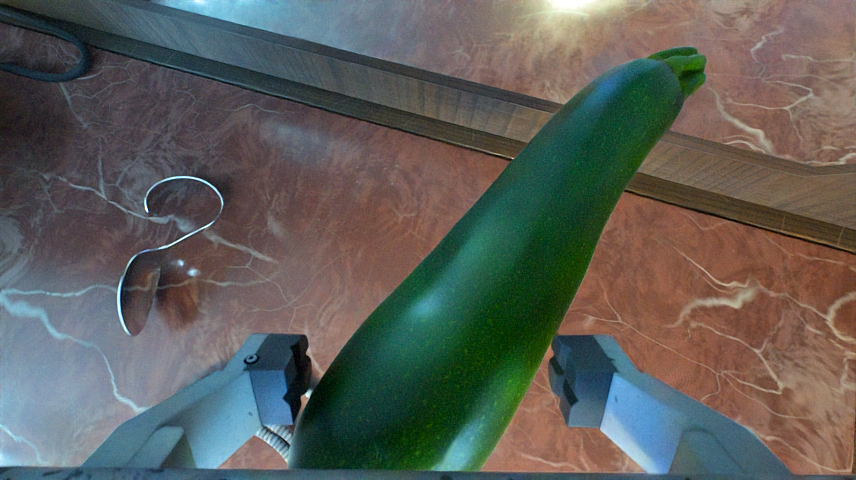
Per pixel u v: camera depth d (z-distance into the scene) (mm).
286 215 278
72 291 272
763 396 231
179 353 257
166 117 305
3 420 252
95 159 299
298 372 98
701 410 72
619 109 118
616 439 86
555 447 231
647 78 122
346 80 279
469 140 286
